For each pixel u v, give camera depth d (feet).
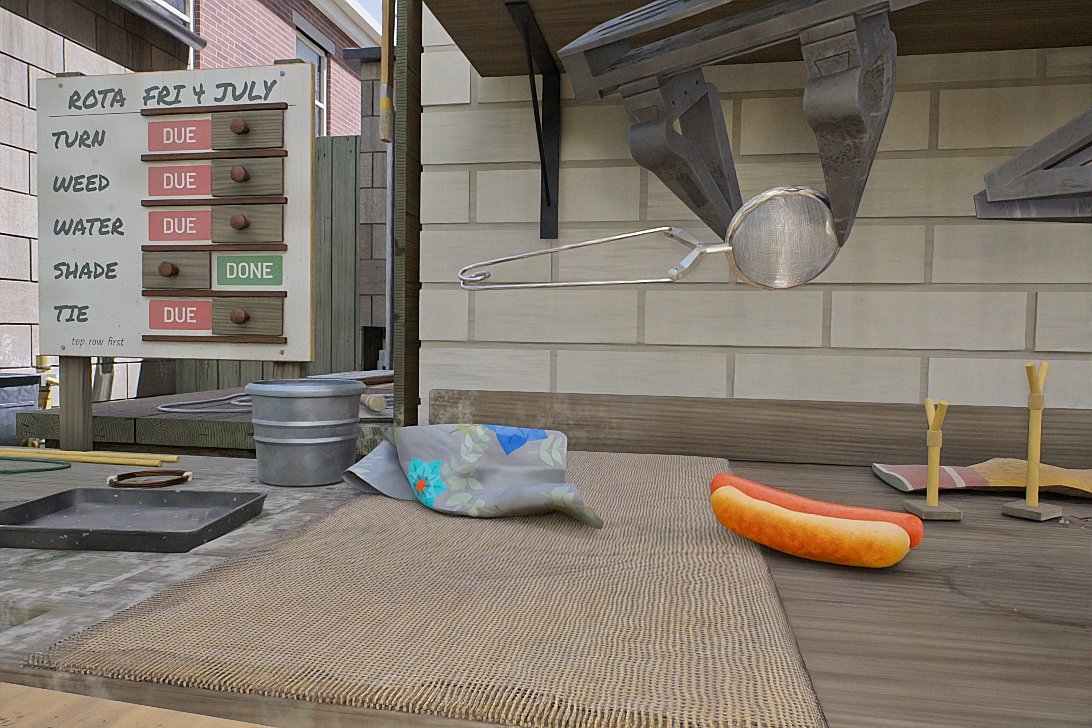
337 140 13.606
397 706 0.882
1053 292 2.642
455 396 2.903
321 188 13.698
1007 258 2.674
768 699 0.907
